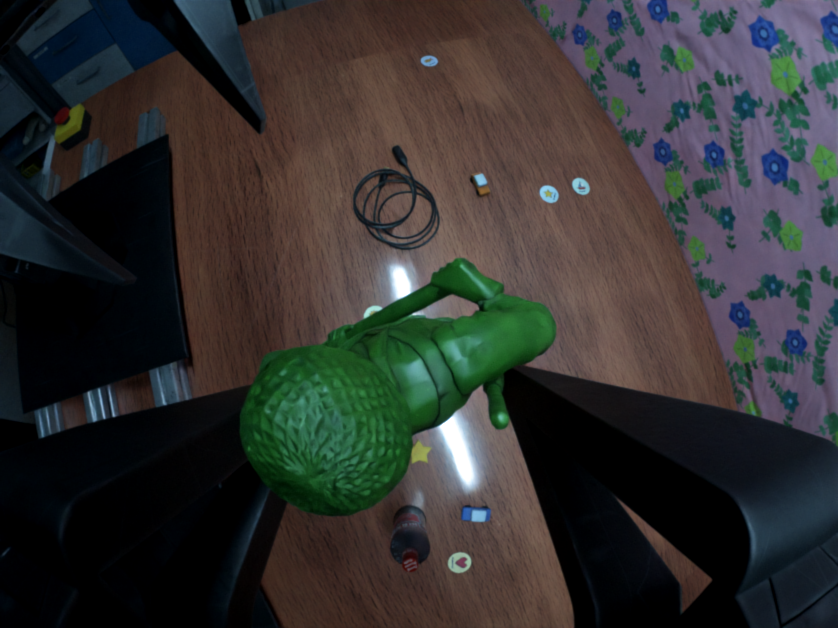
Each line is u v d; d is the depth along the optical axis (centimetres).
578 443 5.7
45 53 86.7
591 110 61.9
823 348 31.2
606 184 57.8
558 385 7.0
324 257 53.5
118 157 57.7
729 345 49.5
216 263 53.0
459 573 43.7
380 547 44.5
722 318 50.0
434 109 60.1
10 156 111.0
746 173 37.8
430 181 56.6
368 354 6.9
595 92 62.1
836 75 18.4
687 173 48.7
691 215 50.9
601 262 54.4
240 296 51.9
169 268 47.8
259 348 50.3
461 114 60.0
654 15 40.2
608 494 6.4
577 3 54.2
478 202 56.0
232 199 55.5
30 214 5.0
